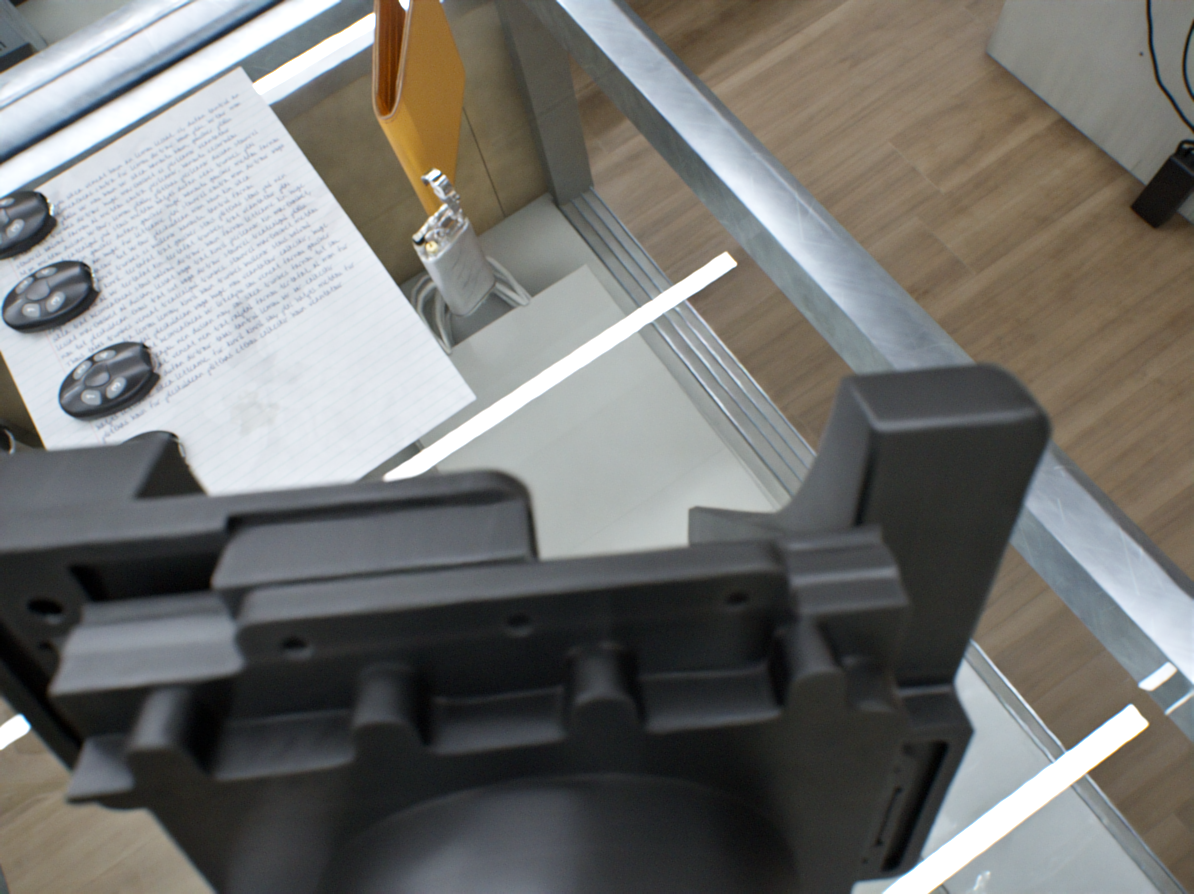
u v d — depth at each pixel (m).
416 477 0.085
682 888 0.078
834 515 0.105
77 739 0.103
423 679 0.081
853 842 0.100
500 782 0.084
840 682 0.077
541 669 0.081
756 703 0.081
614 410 0.749
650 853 0.080
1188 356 1.348
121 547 0.082
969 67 1.587
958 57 1.597
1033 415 0.091
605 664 0.078
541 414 0.756
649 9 1.731
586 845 0.079
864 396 0.093
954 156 1.525
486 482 0.084
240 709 0.081
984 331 1.404
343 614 0.074
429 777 0.082
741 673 0.084
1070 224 1.451
